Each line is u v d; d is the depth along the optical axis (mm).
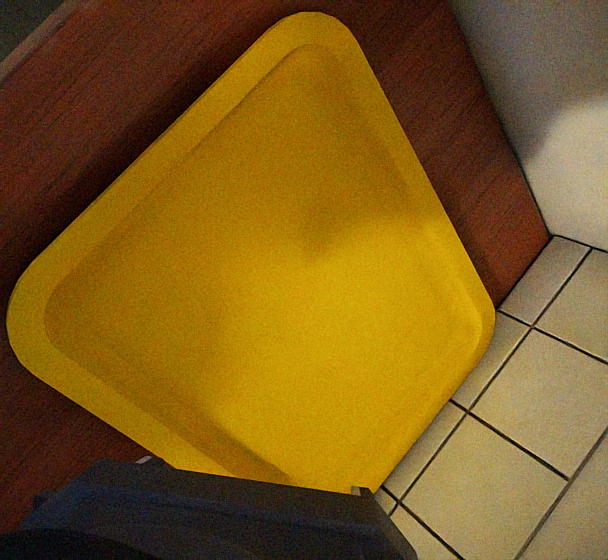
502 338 575
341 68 379
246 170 383
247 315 420
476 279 527
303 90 388
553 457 489
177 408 410
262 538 161
